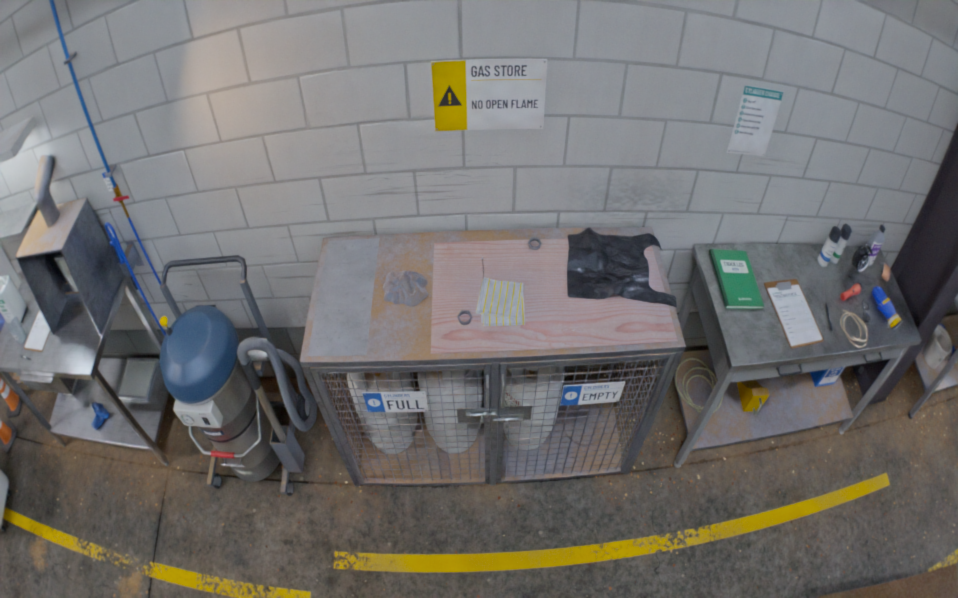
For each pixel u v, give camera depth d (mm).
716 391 2172
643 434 2359
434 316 1979
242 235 2222
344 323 1962
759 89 1797
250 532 2438
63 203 1892
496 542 2470
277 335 2721
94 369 1945
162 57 1574
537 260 2138
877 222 2286
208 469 2625
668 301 2004
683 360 2838
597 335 1929
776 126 1916
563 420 2849
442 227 2265
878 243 2163
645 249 2177
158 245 2214
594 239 2153
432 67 1750
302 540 2439
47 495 2358
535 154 2028
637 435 2361
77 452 2578
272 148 1926
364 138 1936
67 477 2462
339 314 1986
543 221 2266
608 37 1688
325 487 2616
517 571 2384
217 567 2304
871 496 2432
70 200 1945
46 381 1912
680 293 2622
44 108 1570
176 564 2278
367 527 2501
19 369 1890
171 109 1735
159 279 2309
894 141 1908
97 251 2011
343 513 2538
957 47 1468
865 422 2730
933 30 1450
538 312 1990
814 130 1914
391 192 2123
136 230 2135
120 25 1436
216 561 2323
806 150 1992
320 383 1961
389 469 2508
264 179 2025
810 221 2287
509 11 1622
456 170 2067
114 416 2548
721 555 2365
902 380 2888
